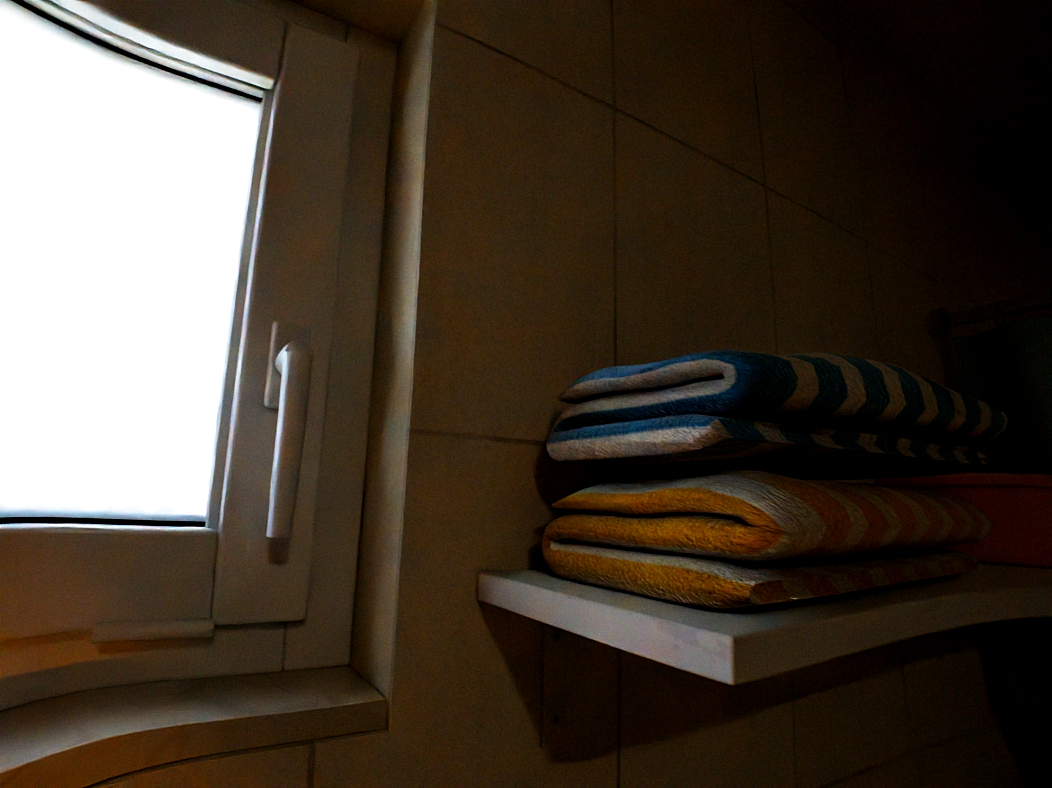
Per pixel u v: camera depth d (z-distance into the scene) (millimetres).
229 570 387
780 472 443
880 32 963
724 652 226
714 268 613
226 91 462
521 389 455
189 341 422
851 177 828
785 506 275
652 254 564
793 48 797
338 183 471
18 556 328
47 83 398
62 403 374
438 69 459
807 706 591
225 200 451
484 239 458
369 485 460
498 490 430
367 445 479
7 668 336
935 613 320
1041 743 771
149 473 396
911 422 360
